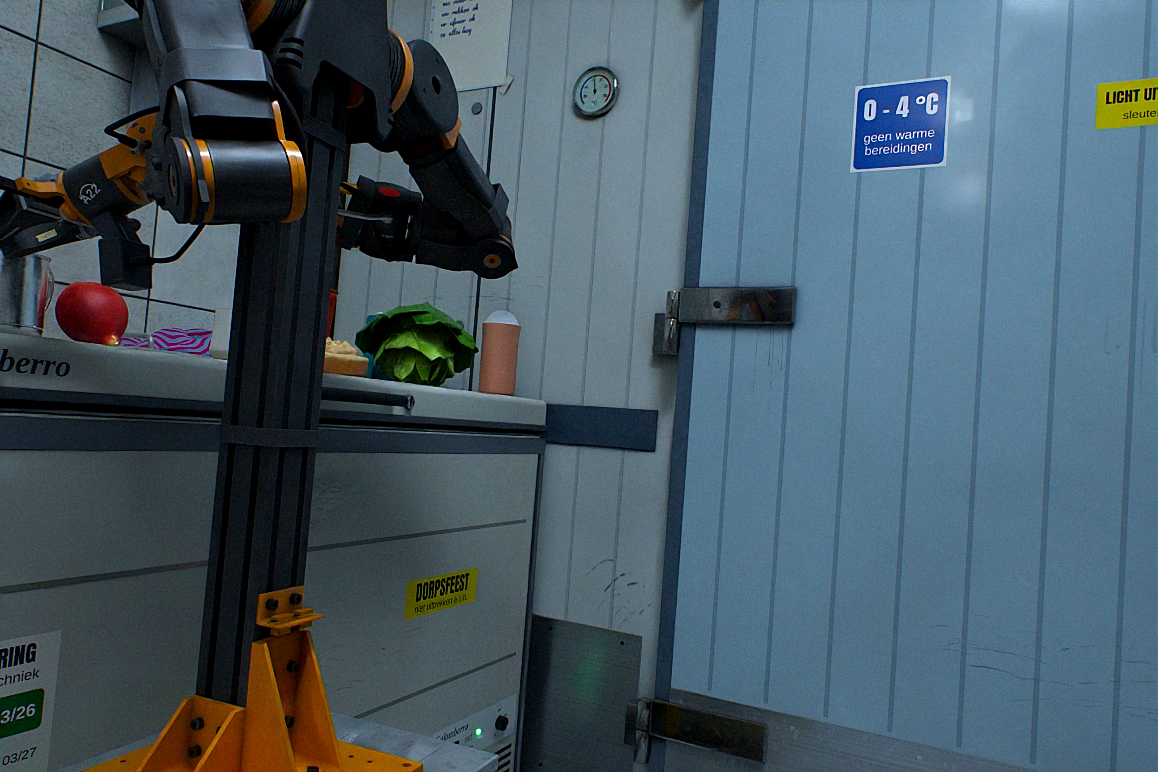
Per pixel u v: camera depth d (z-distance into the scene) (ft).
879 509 4.440
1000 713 4.112
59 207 2.455
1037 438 4.128
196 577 3.174
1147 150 4.008
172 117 1.913
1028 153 4.242
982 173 4.333
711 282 4.969
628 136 5.584
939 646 4.259
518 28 6.063
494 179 6.060
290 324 2.449
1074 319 4.094
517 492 5.251
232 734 2.325
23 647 2.618
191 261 5.567
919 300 4.427
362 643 4.027
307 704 2.506
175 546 3.087
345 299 6.635
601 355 5.554
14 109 4.546
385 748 2.788
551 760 5.491
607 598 5.401
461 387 6.055
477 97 6.186
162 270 5.380
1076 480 4.039
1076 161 4.141
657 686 4.927
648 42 5.569
